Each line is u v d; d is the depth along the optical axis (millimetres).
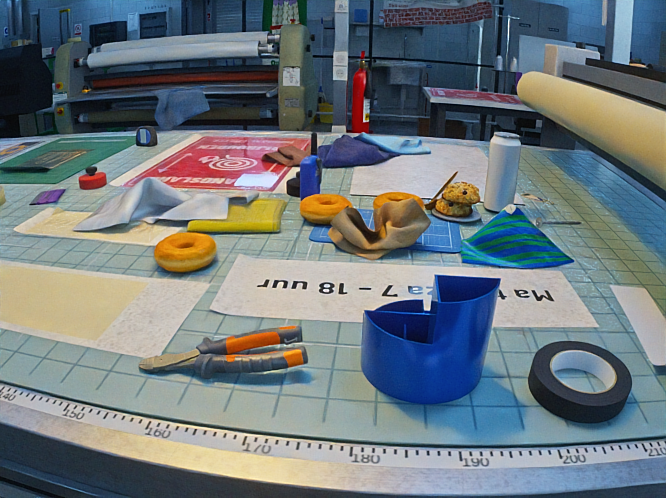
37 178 1243
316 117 7326
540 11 6001
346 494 392
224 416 470
